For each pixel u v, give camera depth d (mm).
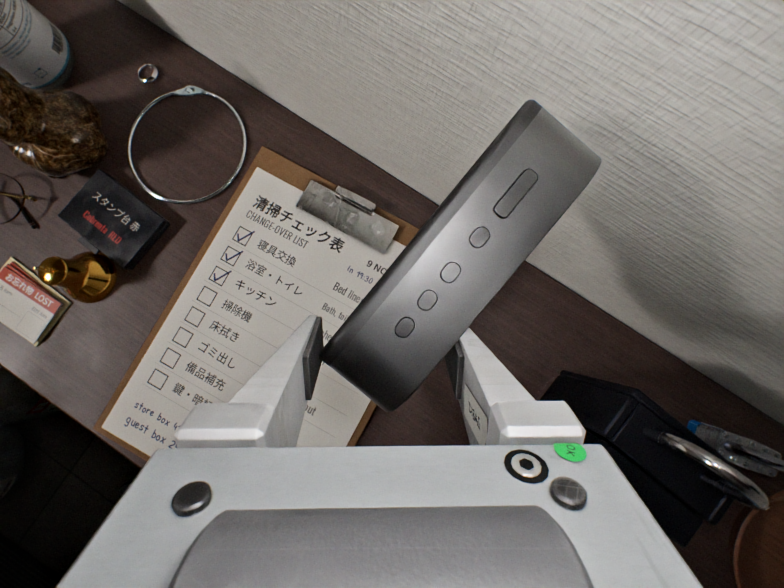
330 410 369
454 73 204
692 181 173
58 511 1263
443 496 69
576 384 329
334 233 387
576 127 186
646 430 250
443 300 138
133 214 380
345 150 400
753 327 250
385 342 138
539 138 135
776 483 362
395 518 51
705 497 248
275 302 380
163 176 399
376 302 138
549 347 377
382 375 140
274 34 283
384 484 71
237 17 294
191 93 404
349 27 222
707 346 317
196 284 383
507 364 375
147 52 413
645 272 270
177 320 379
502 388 111
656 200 198
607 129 176
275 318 379
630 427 253
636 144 174
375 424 371
